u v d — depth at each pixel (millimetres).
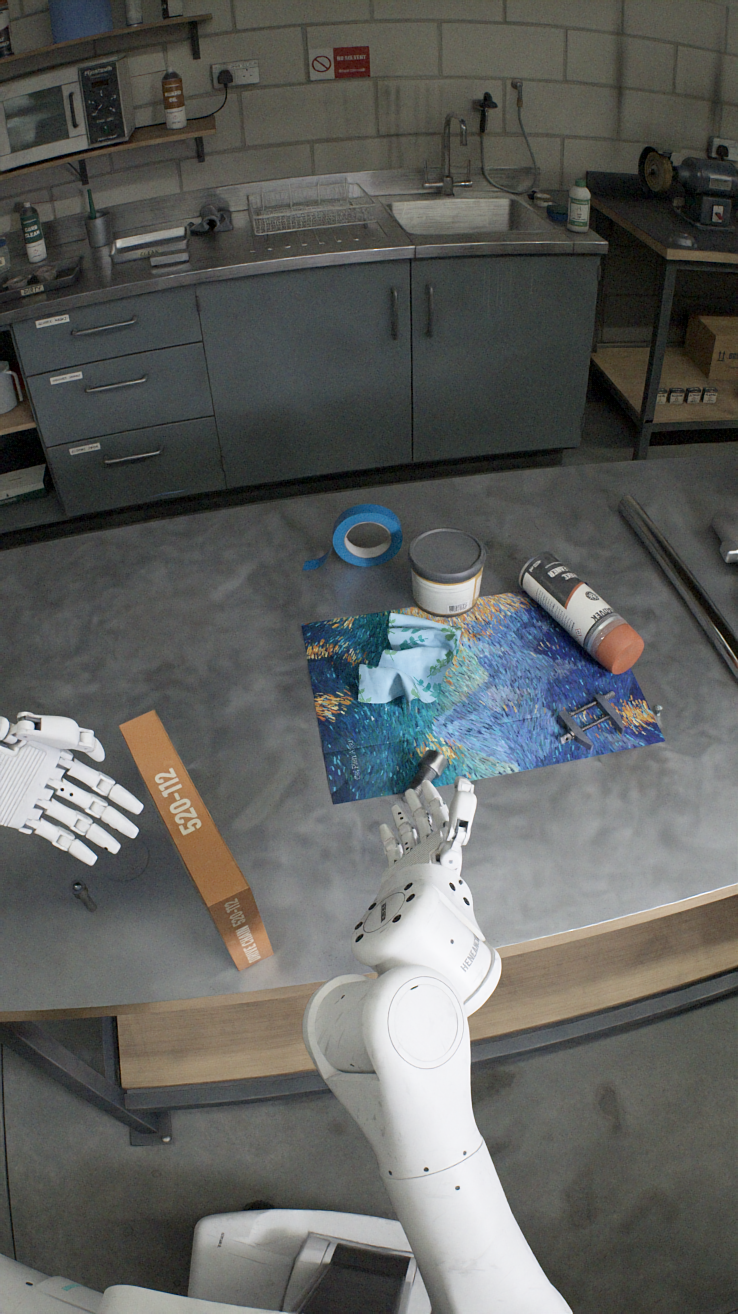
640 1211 1250
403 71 2158
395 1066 480
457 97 2251
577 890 854
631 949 1398
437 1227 464
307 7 1933
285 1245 986
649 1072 1457
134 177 2289
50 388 2221
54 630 1157
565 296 2290
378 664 1086
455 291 2235
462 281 2213
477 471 2828
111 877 884
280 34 1997
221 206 2417
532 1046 1305
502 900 852
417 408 2522
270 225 2119
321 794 955
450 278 2201
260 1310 228
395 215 2455
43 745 614
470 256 2155
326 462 2617
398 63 2133
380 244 2101
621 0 1973
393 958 550
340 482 2767
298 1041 1316
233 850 907
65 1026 1570
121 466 2478
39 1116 1421
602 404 3160
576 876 866
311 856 899
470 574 1079
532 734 998
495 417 2592
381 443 2599
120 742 1015
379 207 2379
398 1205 485
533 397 2554
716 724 994
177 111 1989
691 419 2684
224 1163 1372
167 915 852
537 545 1239
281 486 2736
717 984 1347
